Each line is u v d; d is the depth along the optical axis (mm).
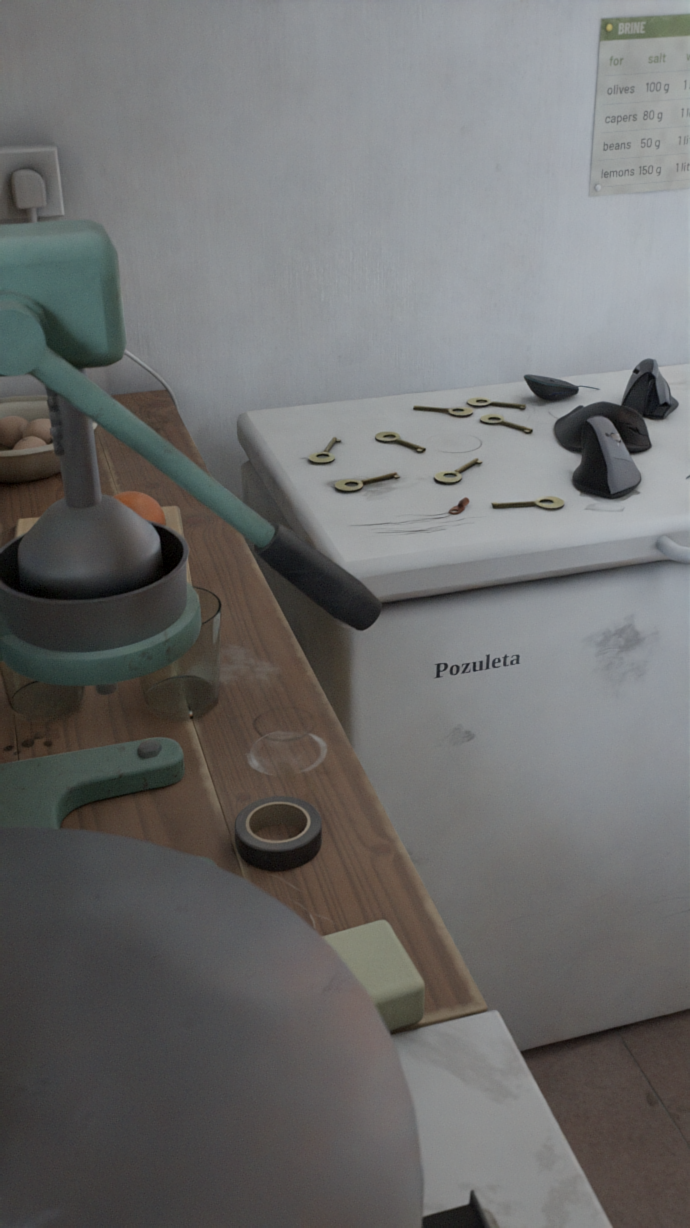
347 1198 302
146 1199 297
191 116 1606
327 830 880
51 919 385
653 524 1383
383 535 1359
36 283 647
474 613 1371
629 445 1555
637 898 1673
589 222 1834
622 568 1420
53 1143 309
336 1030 350
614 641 1448
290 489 1484
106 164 1604
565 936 1667
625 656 1463
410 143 1703
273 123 1639
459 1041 709
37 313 644
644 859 1640
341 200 1713
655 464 1532
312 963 373
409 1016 712
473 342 1872
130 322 1710
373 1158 313
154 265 1682
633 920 1692
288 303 1761
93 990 356
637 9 1706
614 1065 1773
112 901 394
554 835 1571
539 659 1428
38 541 732
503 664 1416
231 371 1784
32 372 642
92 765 916
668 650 1478
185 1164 306
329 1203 300
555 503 1418
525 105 1724
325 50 1615
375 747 1420
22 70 1525
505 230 1802
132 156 1609
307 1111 323
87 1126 314
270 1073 333
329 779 933
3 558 771
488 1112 666
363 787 924
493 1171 634
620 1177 1612
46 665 726
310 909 808
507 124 1730
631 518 1390
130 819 894
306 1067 336
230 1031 345
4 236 646
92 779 902
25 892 398
